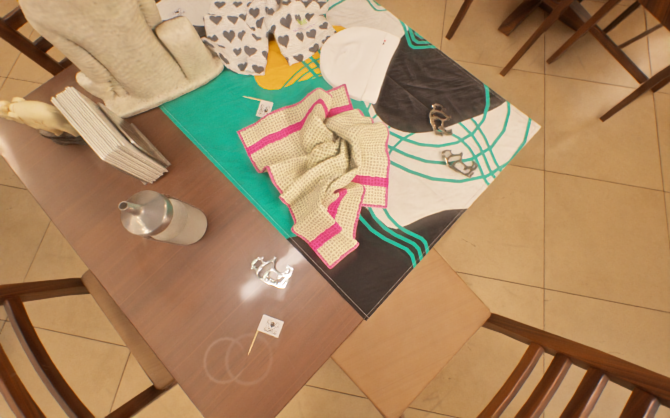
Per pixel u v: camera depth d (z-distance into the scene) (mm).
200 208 442
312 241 423
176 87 476
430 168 458
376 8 540
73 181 453
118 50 385
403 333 666
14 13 578
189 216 380
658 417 1024
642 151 1287
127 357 1069
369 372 645
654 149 1289
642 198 1231
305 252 424
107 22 350
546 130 1312
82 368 1059
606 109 1341
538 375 1057
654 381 361
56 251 1168
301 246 426
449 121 480
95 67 411
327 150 419
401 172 456
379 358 653
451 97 491
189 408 1028
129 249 426
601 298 1126
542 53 1420
